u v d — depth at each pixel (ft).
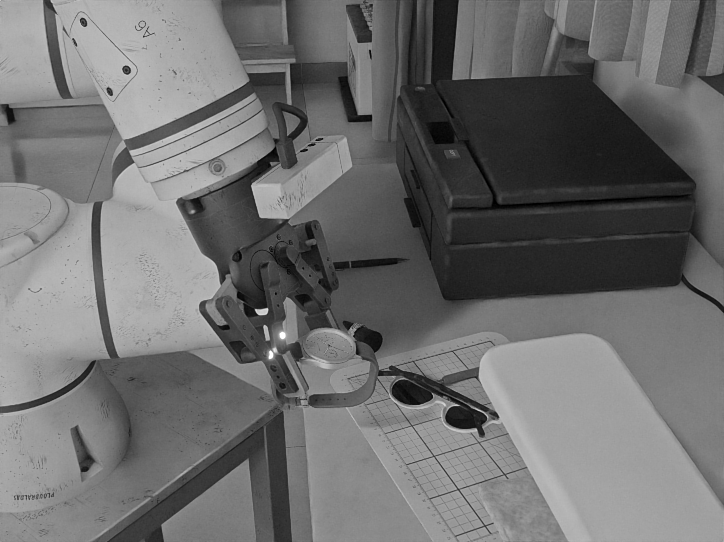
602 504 1.136
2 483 2.909
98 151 11.469
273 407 3.425
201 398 3.470
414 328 3.550
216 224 2.085
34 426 2.888
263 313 2.839
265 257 2.200
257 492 3.642
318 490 2.780
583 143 3.894
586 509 1.129
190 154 1.987
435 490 2.765
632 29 3.655
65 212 2.800
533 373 1.349
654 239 3.636
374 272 3.928
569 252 3.623
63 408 2.931
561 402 1.295
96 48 1.935
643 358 3.367
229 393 3.497
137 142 2.016
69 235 2.736
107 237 2.745
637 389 1.321
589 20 3.969
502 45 5.417
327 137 2.132
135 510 2.971
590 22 3.972
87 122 12.361
